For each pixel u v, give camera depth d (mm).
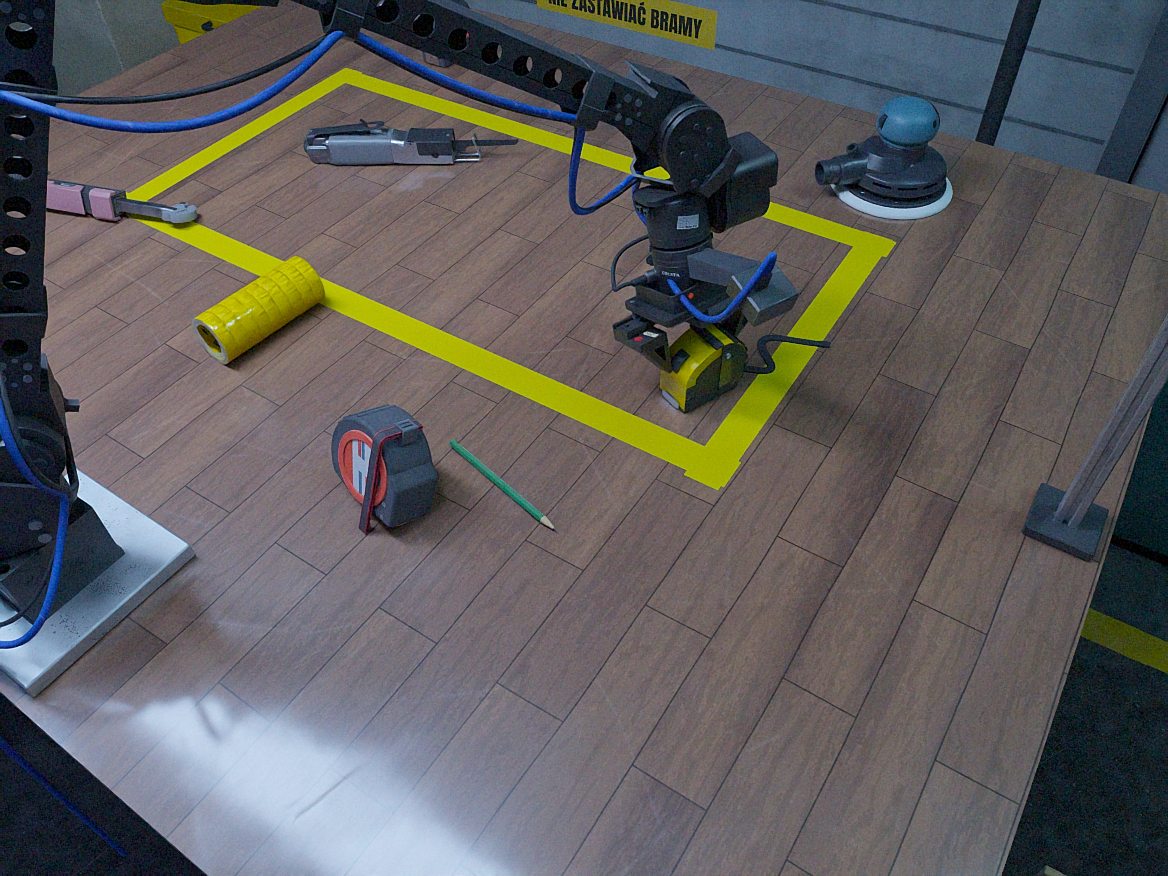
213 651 738
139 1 2530
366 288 1065
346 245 1125
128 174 1256
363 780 663
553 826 637
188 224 1166
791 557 790
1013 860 1410
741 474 856
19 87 511
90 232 1160
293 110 1371
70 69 2725
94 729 693
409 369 967
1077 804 1466
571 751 675
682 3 2078
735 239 1116
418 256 1106
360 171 1245
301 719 696
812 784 653
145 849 1451
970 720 683
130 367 979
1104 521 794
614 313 1023
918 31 1833
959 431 888
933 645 728
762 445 881
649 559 792
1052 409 906
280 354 988
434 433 901
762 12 1989
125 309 1049
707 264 795
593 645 735
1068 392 922
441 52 616
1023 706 690
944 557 786
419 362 974
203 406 935
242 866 622
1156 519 1720
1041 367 948
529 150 1273
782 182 1202
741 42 2061
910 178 1124
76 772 1541
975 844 621
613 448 883
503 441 892
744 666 719
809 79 2027
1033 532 792
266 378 962
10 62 507
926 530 807
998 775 654
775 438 887
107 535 762
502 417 915
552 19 2301
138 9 2536
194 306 1049
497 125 1324
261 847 631
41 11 496
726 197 808
